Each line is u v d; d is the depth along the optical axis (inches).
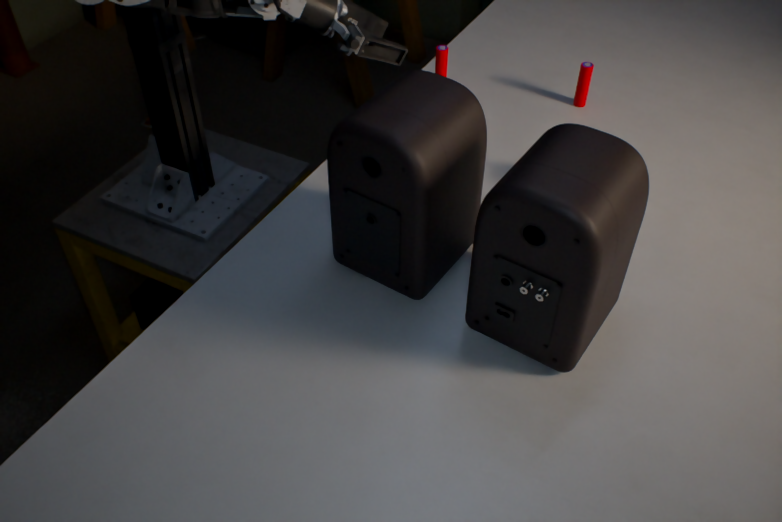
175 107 49.31
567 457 27.35
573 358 29.03
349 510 25.82
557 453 27.47
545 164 26.43
